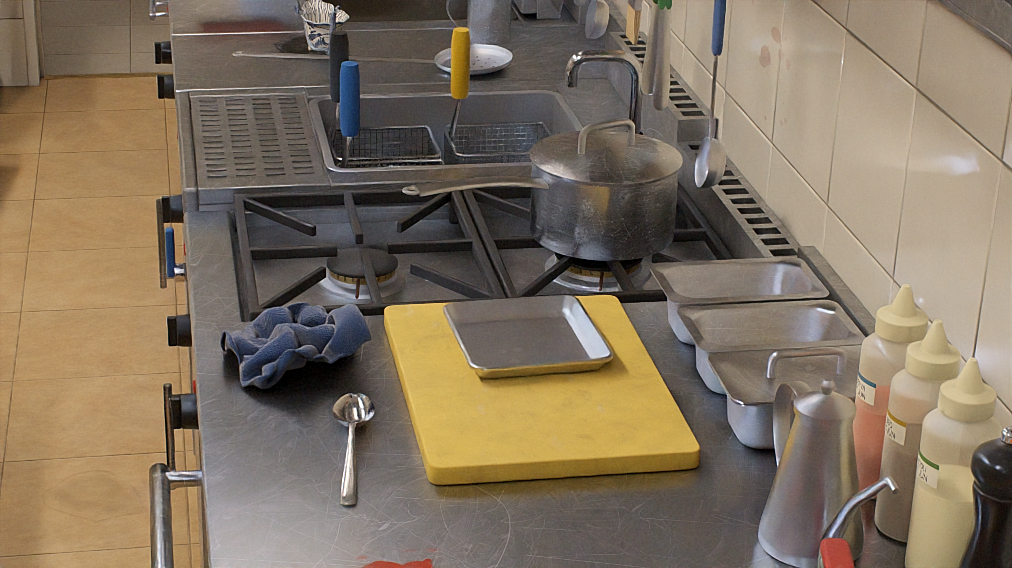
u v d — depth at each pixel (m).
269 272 2.328
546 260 2.385
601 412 1.875
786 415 1.766
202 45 3.002
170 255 2.550
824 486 1.641
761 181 2.362
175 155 5.117
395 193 2.457
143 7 6.389
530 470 1.785
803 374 1.860
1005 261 1.687
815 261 2.131
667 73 2.414
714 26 2.171
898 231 1.932
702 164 2.271
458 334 1.980
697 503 1.760
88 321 4.165
